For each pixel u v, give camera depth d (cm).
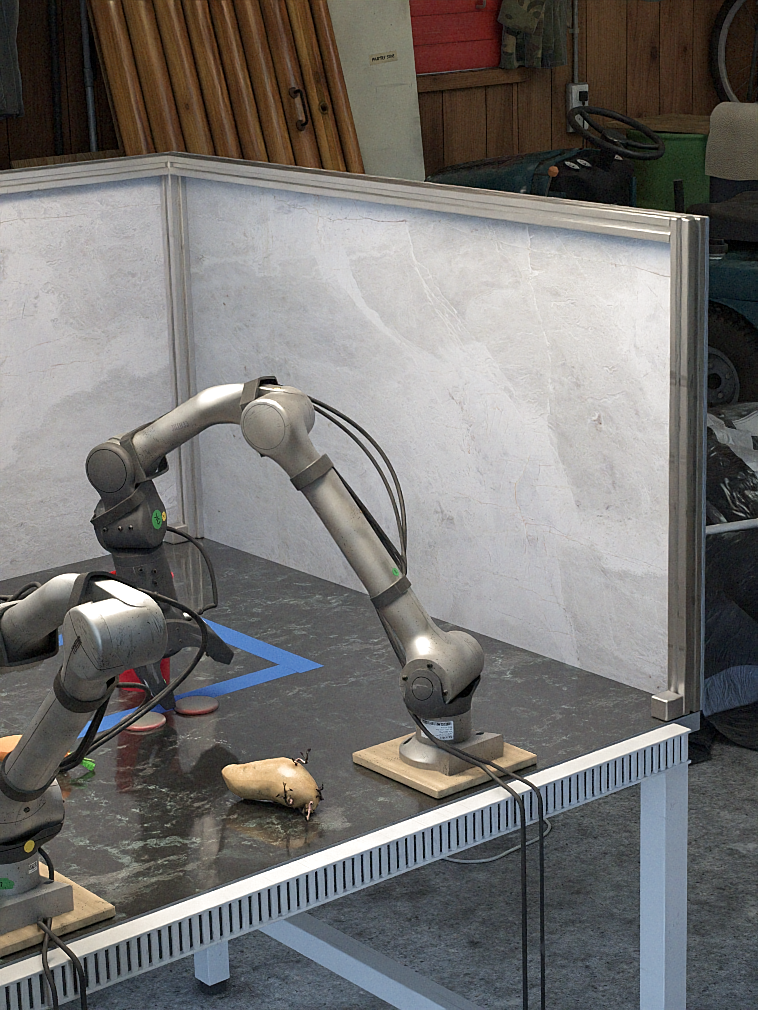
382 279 306.2
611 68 874.0
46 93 710.6
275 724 273.3
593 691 281.4
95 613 192.0
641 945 283.0
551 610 292.1
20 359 329.4
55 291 331.1
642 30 881.3
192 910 224.4
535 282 282.2
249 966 380.5
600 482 280.0
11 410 330.1
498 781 250.1
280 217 321.7
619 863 416.4
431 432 304.3
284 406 252.5
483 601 302.7
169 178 336.9
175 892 227.9
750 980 370.8
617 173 760.5
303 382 325.2
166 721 275.3
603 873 412.4
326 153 731.4
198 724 274.0
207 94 704.9
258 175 320.1
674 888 278.9
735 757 465.3
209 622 312.4
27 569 337.3
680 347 261.5
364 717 274.8
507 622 299.6
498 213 280.7
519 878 411.3
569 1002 365.2
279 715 276.2
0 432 329.6
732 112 792.2
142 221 338.6
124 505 264.0
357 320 312.3
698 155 829.0
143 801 251.1
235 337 336.5
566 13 833.2
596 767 259.0
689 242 256.5
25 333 329.1
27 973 212.3
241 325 334.7
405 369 306.1
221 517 349.1
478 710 276.0
